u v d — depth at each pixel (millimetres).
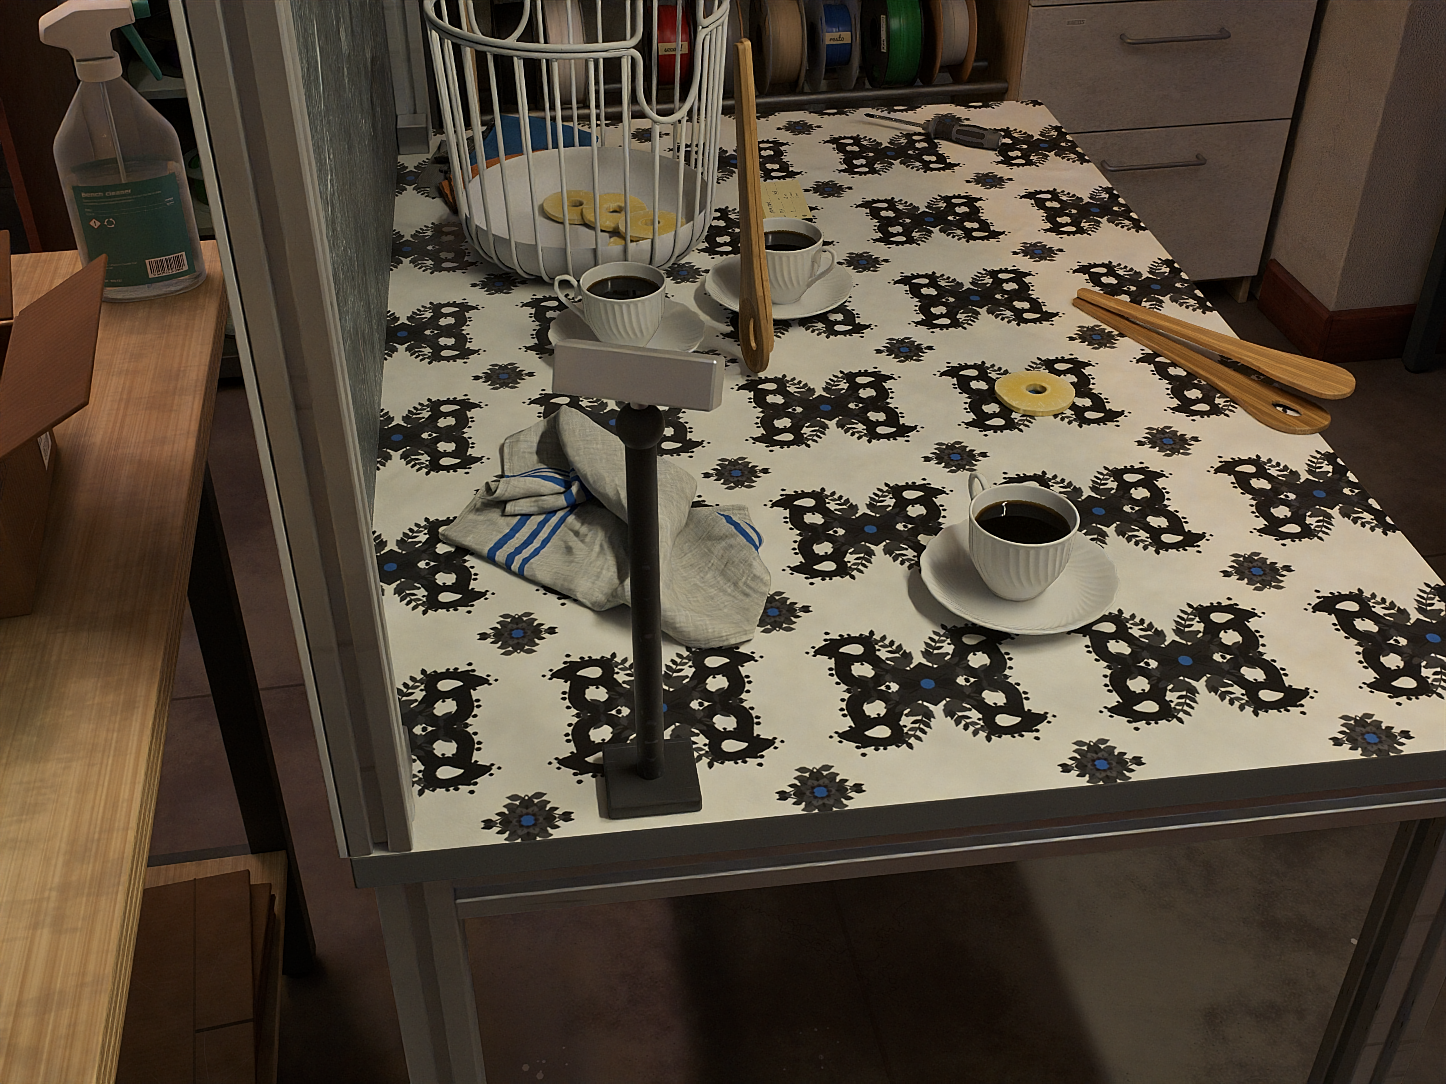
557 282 1479
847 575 1227
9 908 790
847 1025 1814
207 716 2235
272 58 697
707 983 1862
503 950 1900
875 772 1051
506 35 2732
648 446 876
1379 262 2958
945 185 1834
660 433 875
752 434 1393
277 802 1700
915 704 1106
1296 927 1932
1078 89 2901
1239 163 3051
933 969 1879
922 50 2846
